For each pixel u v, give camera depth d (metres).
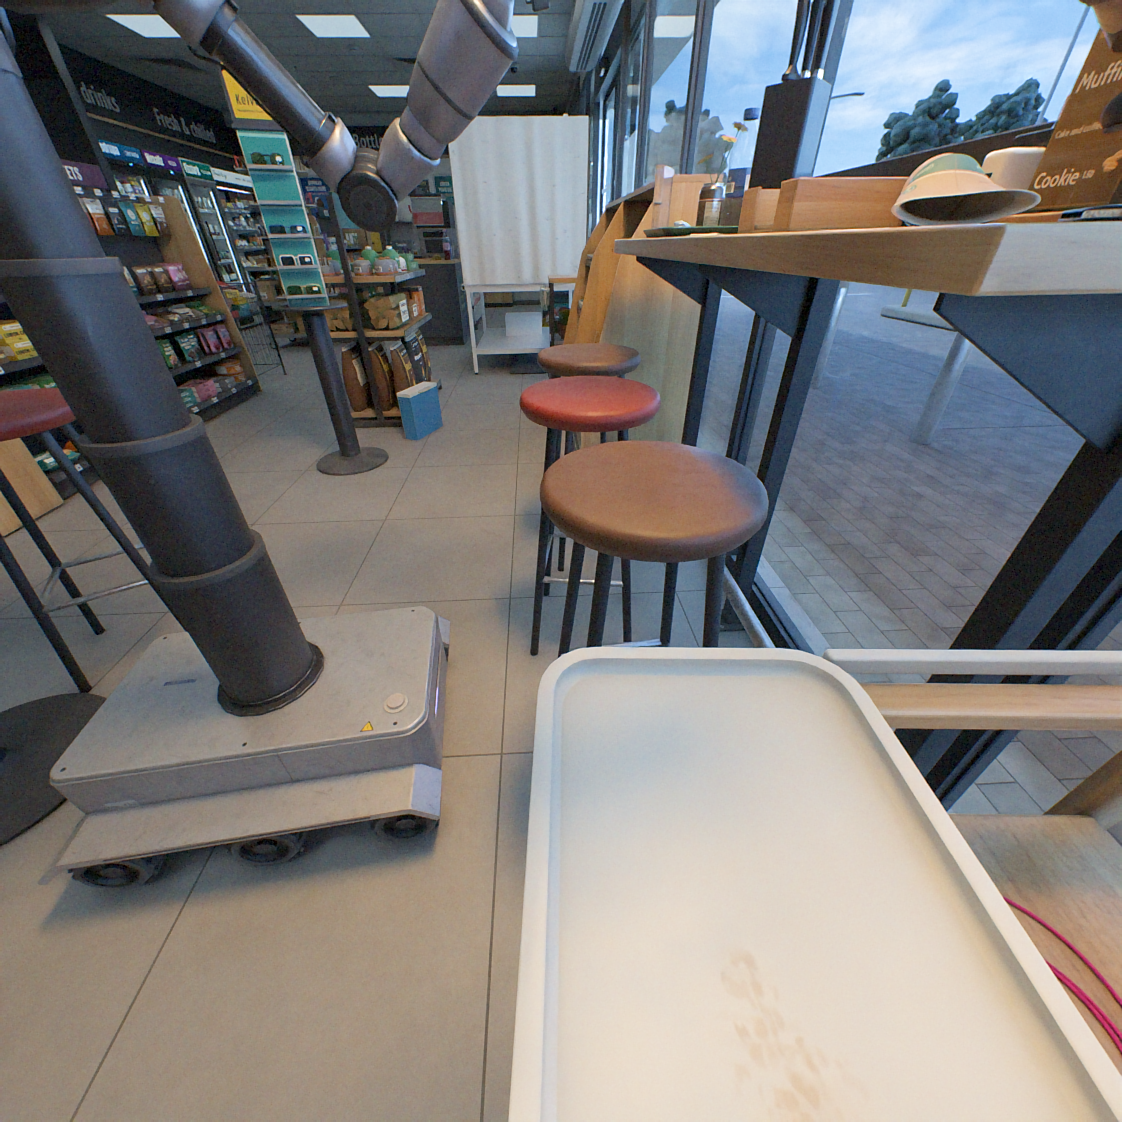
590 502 0.625
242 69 0.785
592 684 0.357
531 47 5.265
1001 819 0.465
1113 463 0.476
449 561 1.828
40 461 2.222
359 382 3.112
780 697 0.345
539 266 3.934
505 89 6.666
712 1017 0.203
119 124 5.653
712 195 1.214
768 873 0.249
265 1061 0.712
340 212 2.601
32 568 1.824
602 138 4.677
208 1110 0.672
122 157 4.918
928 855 0.255
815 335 1.016
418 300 3.451
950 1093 0.184
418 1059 0.712
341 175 0.917
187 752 0.844
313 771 0.897
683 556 0.570
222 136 7.574
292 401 3.745
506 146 3.493
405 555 1.867
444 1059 0.711
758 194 0.806
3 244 0.516
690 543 0.561
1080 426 0.461
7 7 0.156
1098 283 0.301
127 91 5.792
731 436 1.620
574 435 2.558
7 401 1.077
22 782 1.064
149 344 0.630
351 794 0.884
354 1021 0.747
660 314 1.792
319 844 0.969
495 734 1.181
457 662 1.386
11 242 0.516
